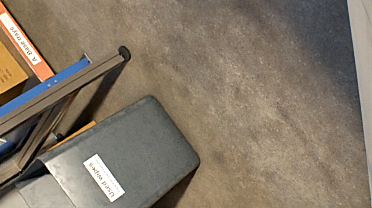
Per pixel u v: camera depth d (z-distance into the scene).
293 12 1.639
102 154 2.037
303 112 1.777
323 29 1.601
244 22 1.769
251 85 1.865
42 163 2.148
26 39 2.302
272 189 2.016
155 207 2.536
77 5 2.256
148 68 2.151
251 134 1.963
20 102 2.211
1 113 2.171
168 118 2.186
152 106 2.175
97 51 2.304
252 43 1.786
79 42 2.354
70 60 2.452
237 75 1.885
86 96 2.495
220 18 1.823
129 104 2.323
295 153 1.873
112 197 2.000
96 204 1.970
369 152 0.072
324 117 1.734
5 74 2.287
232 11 1.780
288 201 1.991
